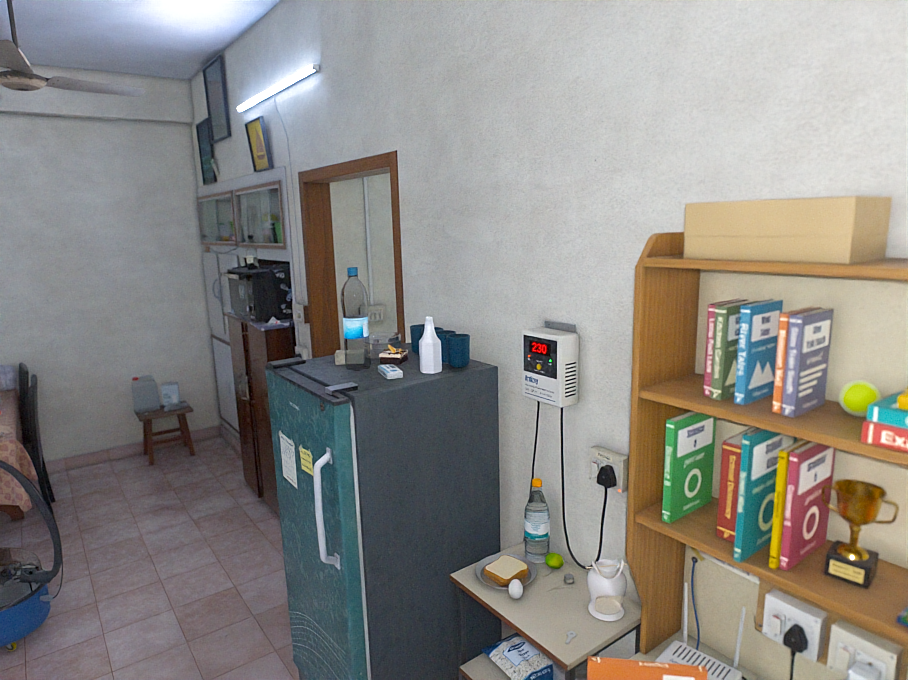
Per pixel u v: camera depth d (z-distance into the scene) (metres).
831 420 1.084
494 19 1.859
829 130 1.152
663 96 1.429
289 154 3.319
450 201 2.175
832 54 1.129
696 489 1.376
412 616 1.917
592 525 1.819
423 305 2.418
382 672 1.877
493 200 1.982
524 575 1.829
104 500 4.157
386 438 1.762
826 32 1.132
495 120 1.920
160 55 4.046
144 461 4.846
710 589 1.491
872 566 1.074
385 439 1.760
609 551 1.777
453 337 2.005
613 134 1.560
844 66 1.116
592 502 1.806
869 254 1.023
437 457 1.886
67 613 2.922
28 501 3.228
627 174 1.543
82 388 4.701
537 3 1.707
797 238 1.025
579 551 1.881
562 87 1.677
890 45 1.053
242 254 4.234
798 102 1.190
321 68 2.860
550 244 1.799
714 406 1.184
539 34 1.718
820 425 1.060
